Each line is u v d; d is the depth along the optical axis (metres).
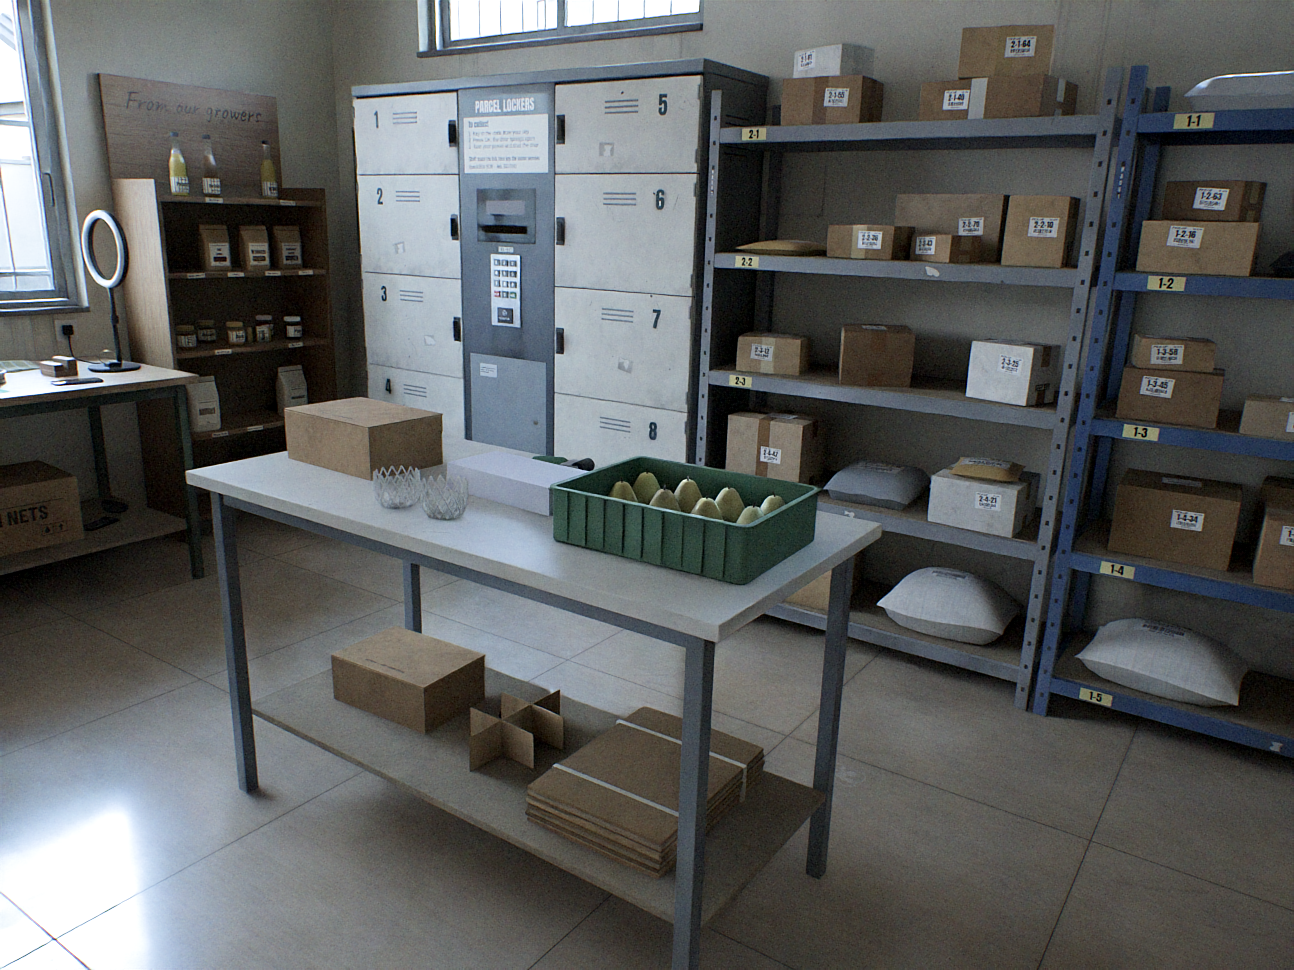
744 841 1.907
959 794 2.478
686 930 1.637
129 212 3.893
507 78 3.536
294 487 2.083
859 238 2.941
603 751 2.058
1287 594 2.475
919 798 2.456
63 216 3.893
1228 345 2.822
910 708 2.916
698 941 1.666
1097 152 2.502
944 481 2.939
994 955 1.930
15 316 3.747
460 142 3.729
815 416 3.356
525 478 1.975
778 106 3.402
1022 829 2.340
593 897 2.064
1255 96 2.323
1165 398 2.570
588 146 3.395
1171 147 2.801
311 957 1.876
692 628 1.459
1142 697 2.744
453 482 1.941
